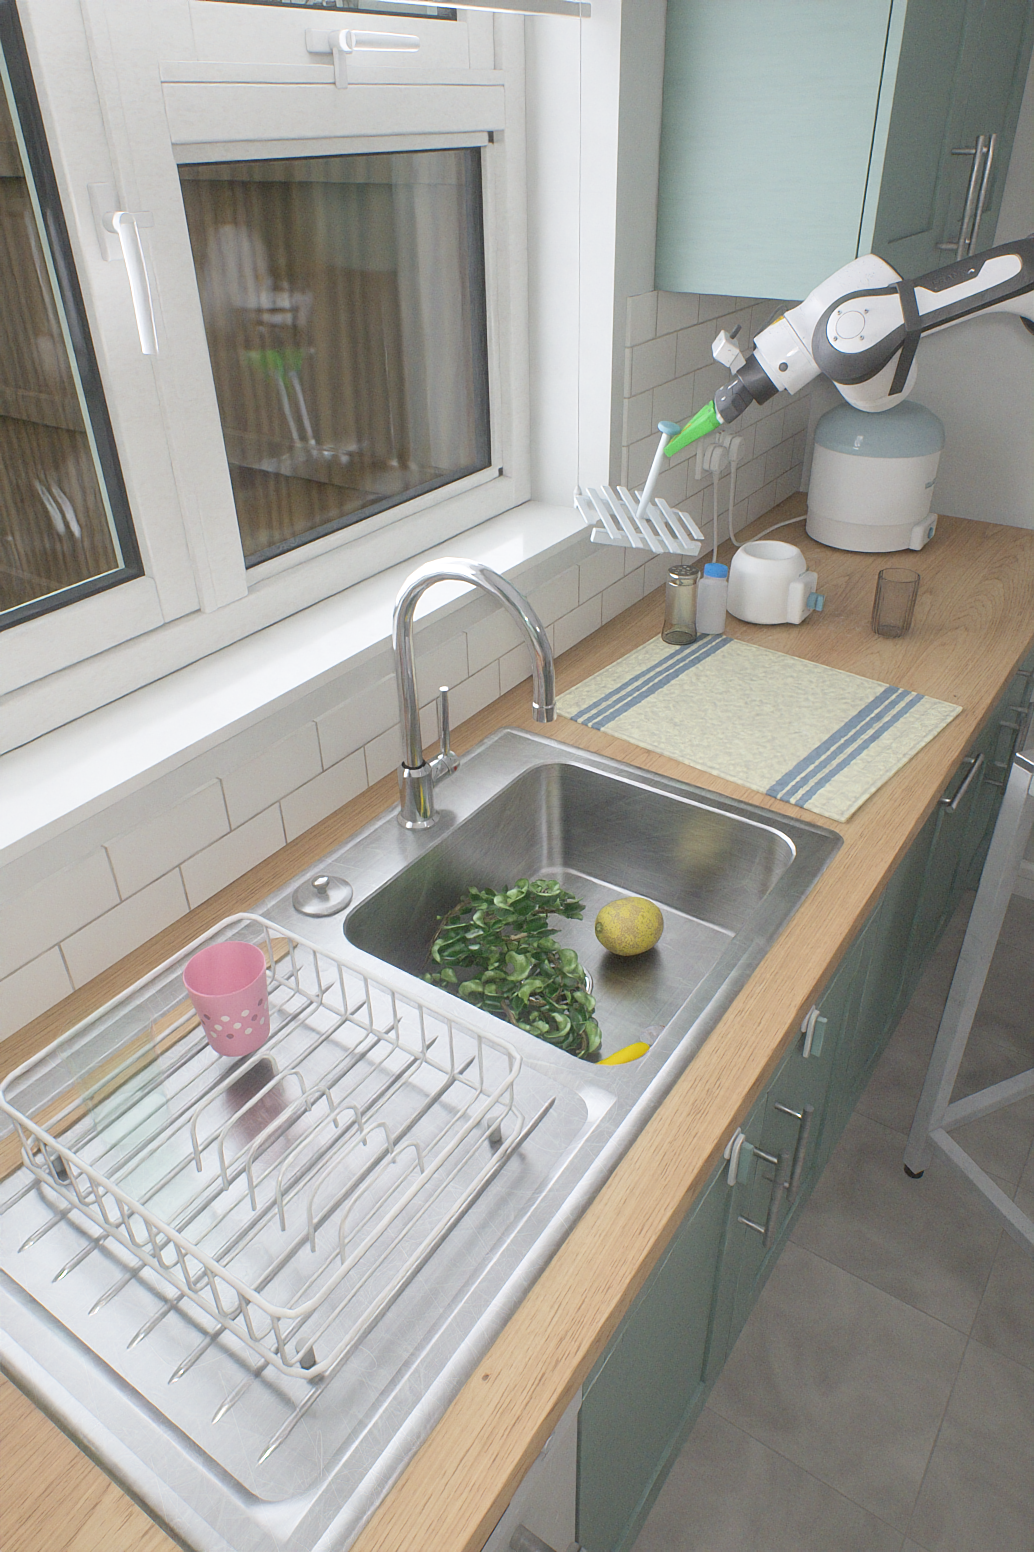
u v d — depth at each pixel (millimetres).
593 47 1381
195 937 1122
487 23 1376
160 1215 842
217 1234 826
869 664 1639
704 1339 1324
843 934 1105
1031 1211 1833
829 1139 1687
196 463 1181
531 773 1400
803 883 1173
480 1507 657
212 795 1135
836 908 1141
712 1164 899
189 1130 912
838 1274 1741
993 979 2320
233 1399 717
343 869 1214
